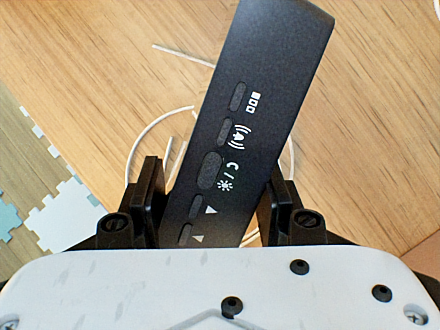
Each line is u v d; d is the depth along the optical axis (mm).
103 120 262
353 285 68
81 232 1097
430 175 261
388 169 261
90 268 73
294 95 118
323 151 261
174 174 143
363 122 257
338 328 59
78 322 60
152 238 123
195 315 62
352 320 60
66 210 1090
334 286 68
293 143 260
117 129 262
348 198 264
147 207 117
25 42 256
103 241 101
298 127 259
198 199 128
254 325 60
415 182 262
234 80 114
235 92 115
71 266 73
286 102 119
